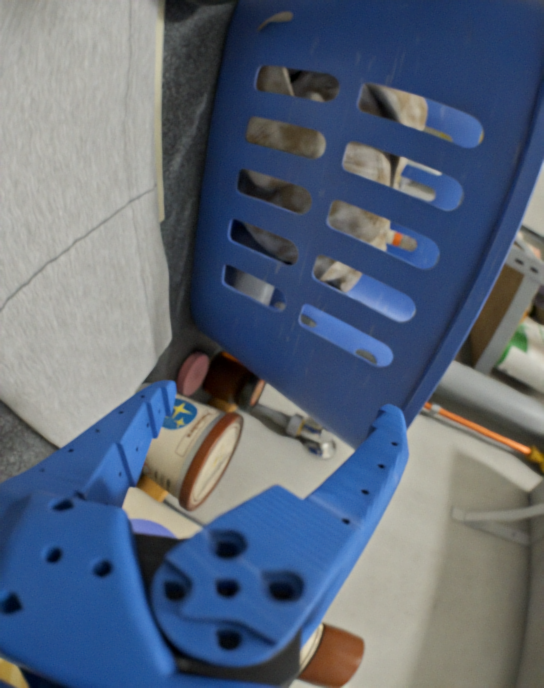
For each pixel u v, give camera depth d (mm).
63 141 127
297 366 294
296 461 526
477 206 163
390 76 153
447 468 556
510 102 122
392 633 324
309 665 172
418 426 629
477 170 154
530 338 717
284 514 52
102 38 109
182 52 168
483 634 311
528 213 1174
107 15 103
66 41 95
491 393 612
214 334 343
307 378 293
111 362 245
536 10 80
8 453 182
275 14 164
